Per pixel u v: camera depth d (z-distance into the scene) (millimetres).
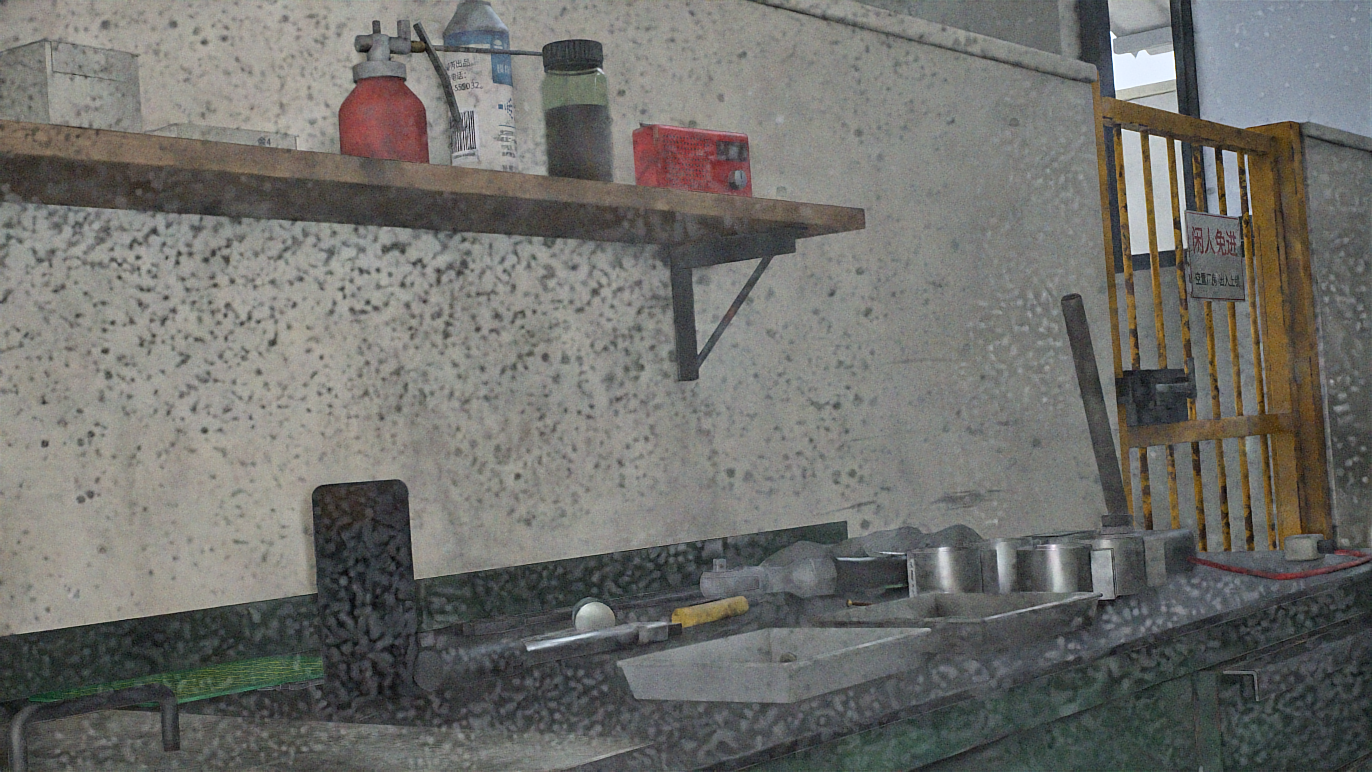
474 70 1776
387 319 1813
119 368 1569
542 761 942
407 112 1662
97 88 1397
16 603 1478
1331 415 3872
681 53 2216
